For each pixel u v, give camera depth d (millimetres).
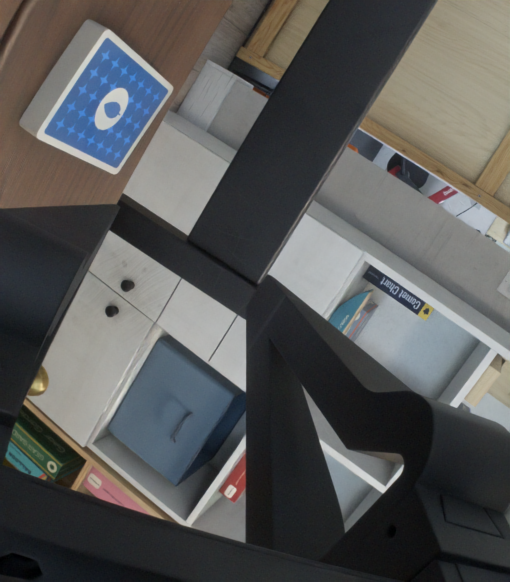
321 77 502
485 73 1762
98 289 1662
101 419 1722
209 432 1651
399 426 94
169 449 1697
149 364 1694
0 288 67
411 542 82
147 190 1589
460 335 1697
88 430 1715
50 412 1756
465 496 90
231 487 1673
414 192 1733
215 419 1642
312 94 506
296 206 526
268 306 146
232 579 58
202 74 1898
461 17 1767
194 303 1571
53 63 290
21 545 51
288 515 116
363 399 104
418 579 77
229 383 1668
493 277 1680
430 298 1398
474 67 1771
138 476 1727
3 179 312
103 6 292
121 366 1659
